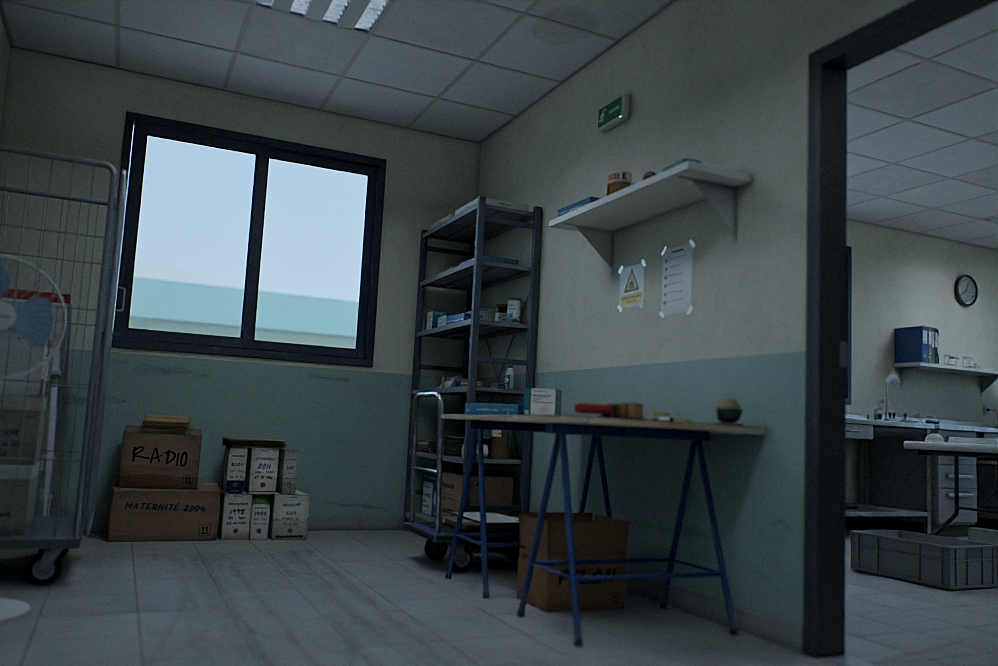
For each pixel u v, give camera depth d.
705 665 2.541
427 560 4.225
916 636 3.075
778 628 2.852
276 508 4.667
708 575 3.001
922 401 7.537
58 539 3.170
